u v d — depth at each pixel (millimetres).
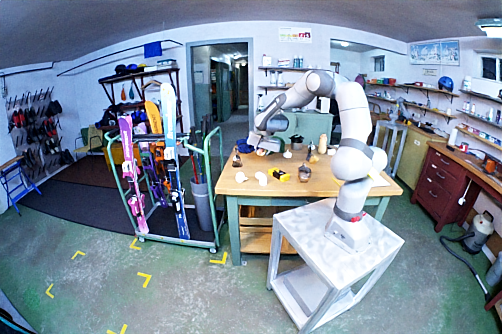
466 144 1352
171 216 1717
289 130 2758
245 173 1198
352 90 576
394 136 2054
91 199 2103
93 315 780
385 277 1119
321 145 1456
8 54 889
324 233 764
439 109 1861
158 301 1029
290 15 2154
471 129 1242
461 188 1159
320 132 2734
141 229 1472
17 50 981
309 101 815
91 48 2459
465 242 1056
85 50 2441
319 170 1223
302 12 1989
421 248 1286
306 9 1865
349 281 529
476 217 1006
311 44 2559
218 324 919
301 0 1606
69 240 1385
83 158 3516
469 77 1121
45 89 2267
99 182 2538
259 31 2545
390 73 3000
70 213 1775
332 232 734
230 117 6992
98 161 3333
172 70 2765
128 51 2748
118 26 1869
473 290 625
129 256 1372
